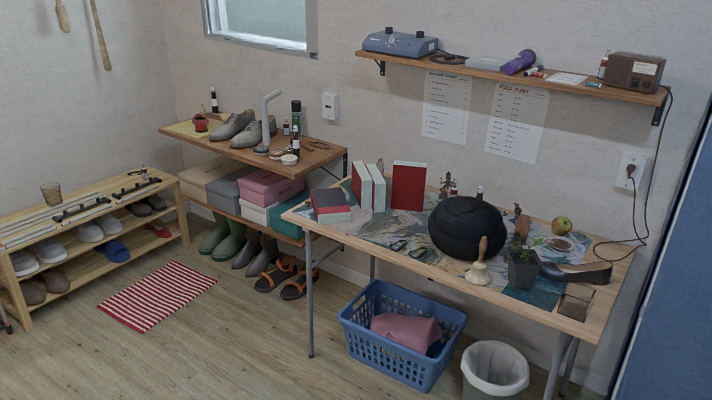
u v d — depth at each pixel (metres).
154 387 2.224
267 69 2.676
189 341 2.470
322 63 2.454
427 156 2.306
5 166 2.552
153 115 3.141
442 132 2.216
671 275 1.437
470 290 1.657
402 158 2.389
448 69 1.878
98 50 2.761
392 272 2.696
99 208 2.638
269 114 2.791
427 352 2.361
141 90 3.030
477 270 1.671
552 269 1.706
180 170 3.424
